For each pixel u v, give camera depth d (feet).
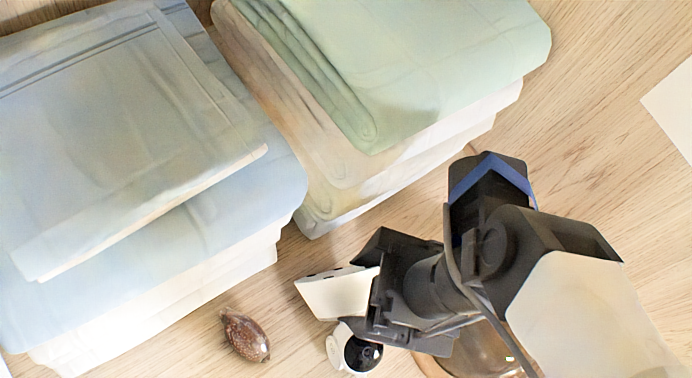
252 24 1.471
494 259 0.904
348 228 2.058
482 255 0.950
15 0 1.231
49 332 0.957
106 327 1.161
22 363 1.398
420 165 1.833
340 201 1.604
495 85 1.505
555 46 1.815
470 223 1.161
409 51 1.317
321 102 1.391
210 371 1.610
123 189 1.010
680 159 1.573
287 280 1.864
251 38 1.552
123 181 1.019
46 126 1.018
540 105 2.012
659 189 1.699
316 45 1.296
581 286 0.713
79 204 0.962
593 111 1.809
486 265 0.920
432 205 2.254
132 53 1.191
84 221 0.949
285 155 1.300
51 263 0.890
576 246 0.860
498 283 0.904
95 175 1.004
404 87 1.249
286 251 1.921
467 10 1.517
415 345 1.413
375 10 1.364
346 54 1.230
